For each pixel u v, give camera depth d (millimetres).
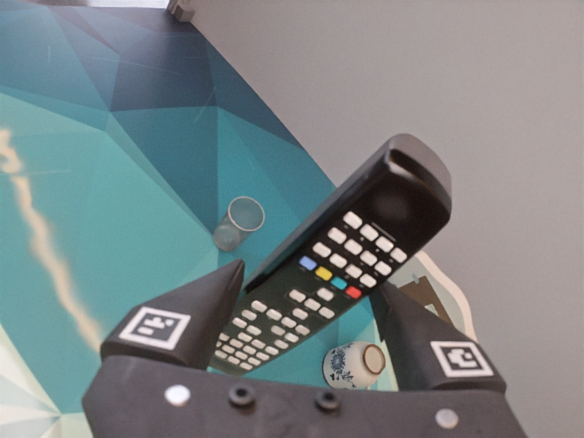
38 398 236
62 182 364
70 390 256
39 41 453
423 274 488
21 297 272
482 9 381
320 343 448
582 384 462
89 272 331
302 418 67
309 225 146
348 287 153
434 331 111
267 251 488
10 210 306
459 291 454
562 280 439
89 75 478
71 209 354
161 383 72
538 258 459
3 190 311
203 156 522
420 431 63
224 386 74
